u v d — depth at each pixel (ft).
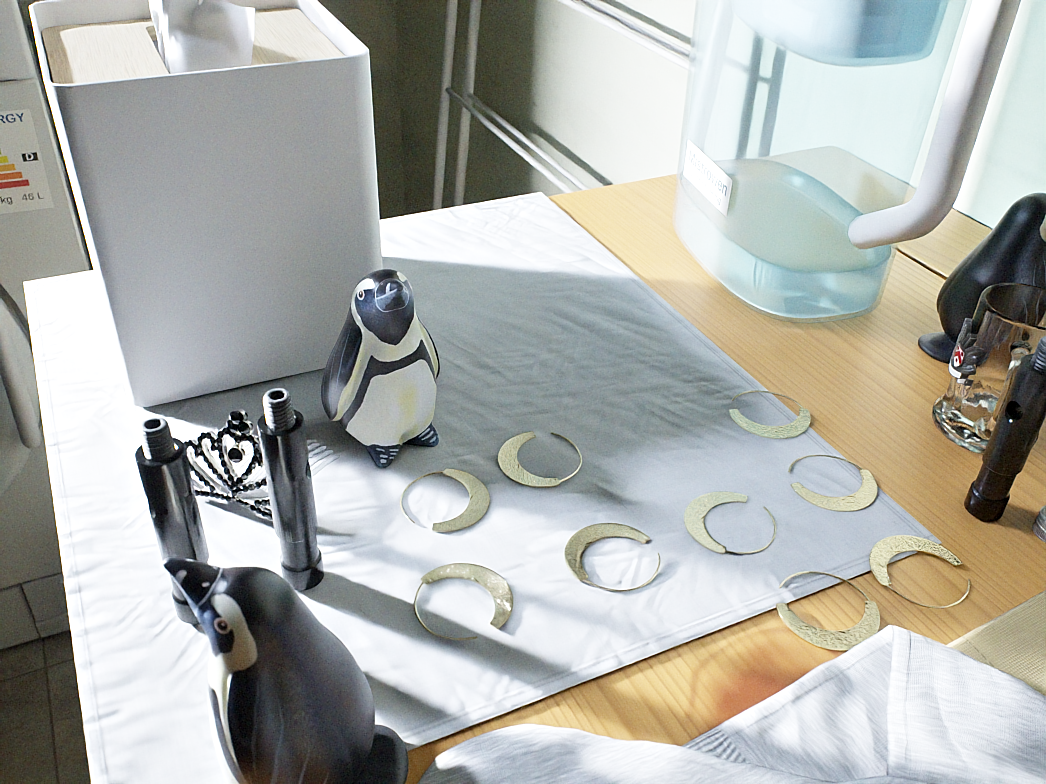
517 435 1.489
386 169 5.806
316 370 1.618
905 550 1.314
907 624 1.216
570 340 1.717
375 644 1.161
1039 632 1.202
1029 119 2.007
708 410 1.562
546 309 1.800
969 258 1.677
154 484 1.038
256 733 0.875
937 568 1.296
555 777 1.022
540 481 1.404
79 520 1.316
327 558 1.273
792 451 1.483
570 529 1.330
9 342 3.098
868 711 1.098
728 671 1.149
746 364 1.678
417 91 5.308
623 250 2.007
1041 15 1.931
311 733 0.892
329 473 1.409
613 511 1.362
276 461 1.093
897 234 1.537
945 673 1.105
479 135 4.664
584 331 1.743
